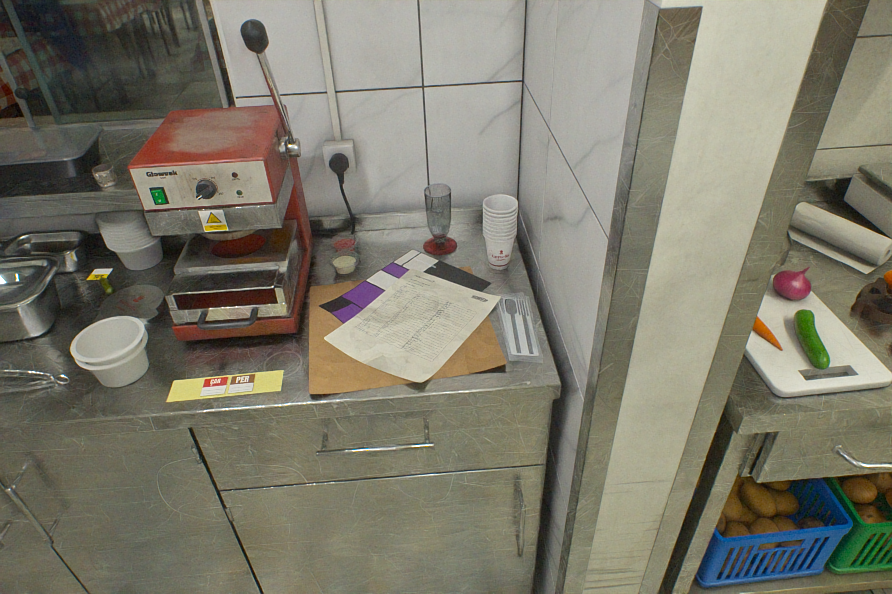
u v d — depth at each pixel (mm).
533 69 1163
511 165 1390
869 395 968
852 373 997
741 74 613
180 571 1309
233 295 1159
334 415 1019
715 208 707
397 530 1273
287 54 1210
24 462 1065
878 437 1009
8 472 1078
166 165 965
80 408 1006
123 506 1159
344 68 1234
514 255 1320
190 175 976
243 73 1226
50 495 1124
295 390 1021
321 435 1077
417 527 1271
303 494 1176
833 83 624
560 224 1032
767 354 1027
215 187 989
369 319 1160
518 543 1263
